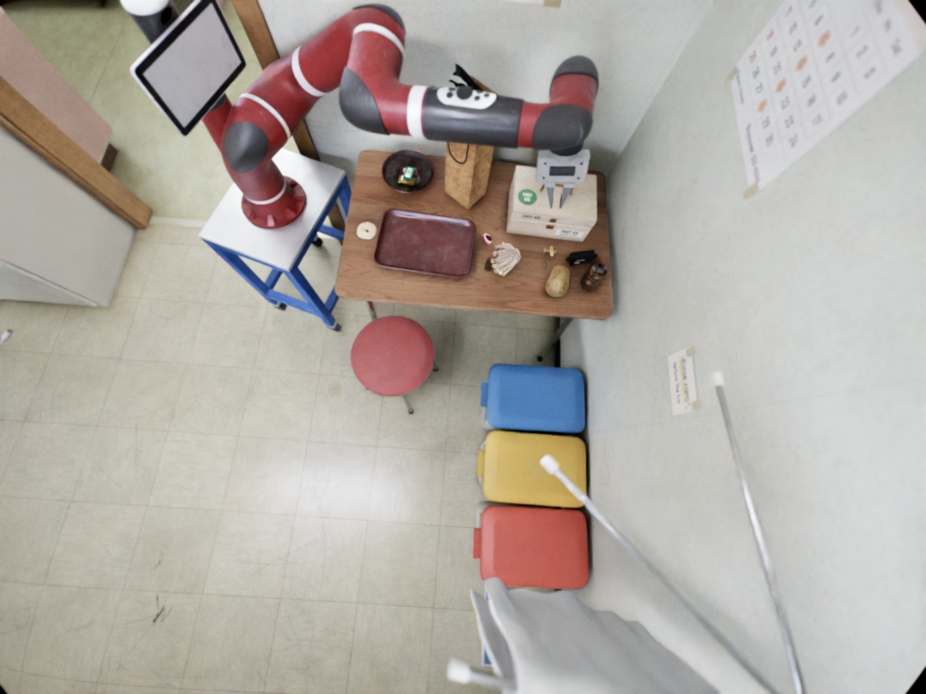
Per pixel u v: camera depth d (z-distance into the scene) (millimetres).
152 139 2131
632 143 1220
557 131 707
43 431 1676
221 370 1786
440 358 1851
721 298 765
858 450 496
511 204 1199
